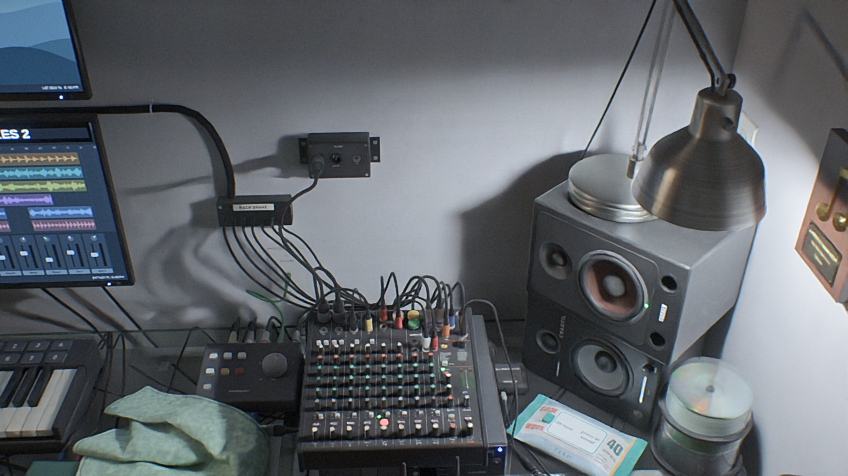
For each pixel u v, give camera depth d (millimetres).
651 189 995
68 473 1225
